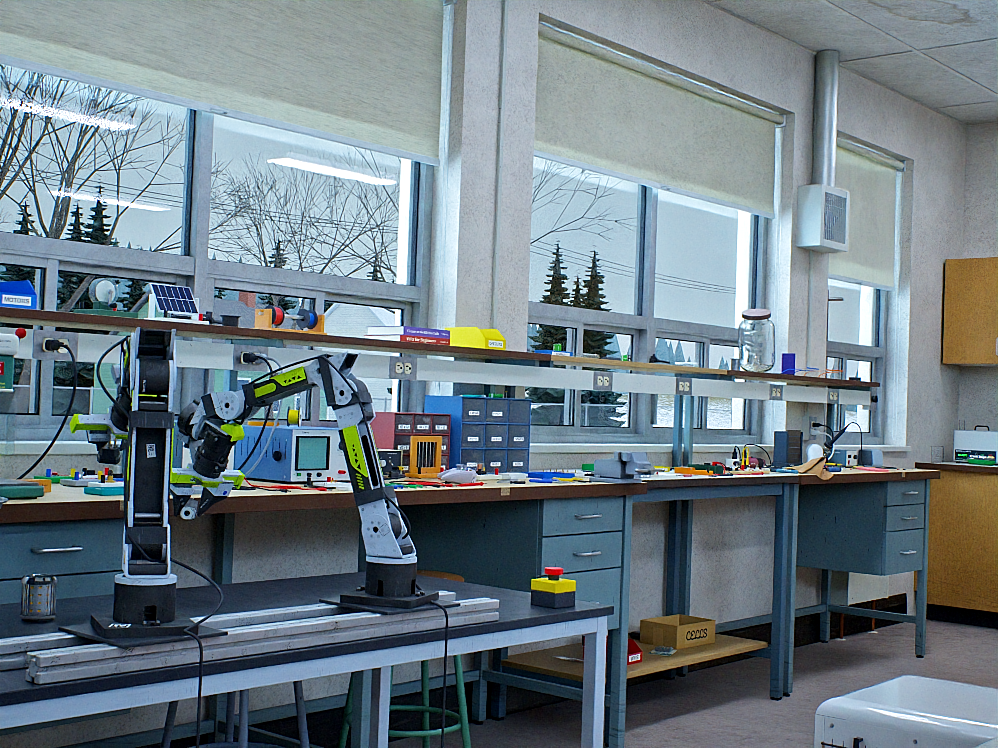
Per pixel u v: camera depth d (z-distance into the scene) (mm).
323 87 4346
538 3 5040
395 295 4666
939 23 6119
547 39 5233
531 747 4460
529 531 4083
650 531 5644
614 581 4337
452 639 2502
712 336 6247
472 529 4234
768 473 5364
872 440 7545
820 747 2904
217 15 4024
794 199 6561
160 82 3872
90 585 2876
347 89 4426
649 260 5845
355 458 2491
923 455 7761
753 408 6584
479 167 4797
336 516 4292
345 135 4422
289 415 3846
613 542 4330
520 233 4975
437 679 4583
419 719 4571
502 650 4823
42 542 2789
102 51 3726
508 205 4921
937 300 7890
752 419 6585
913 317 7635
